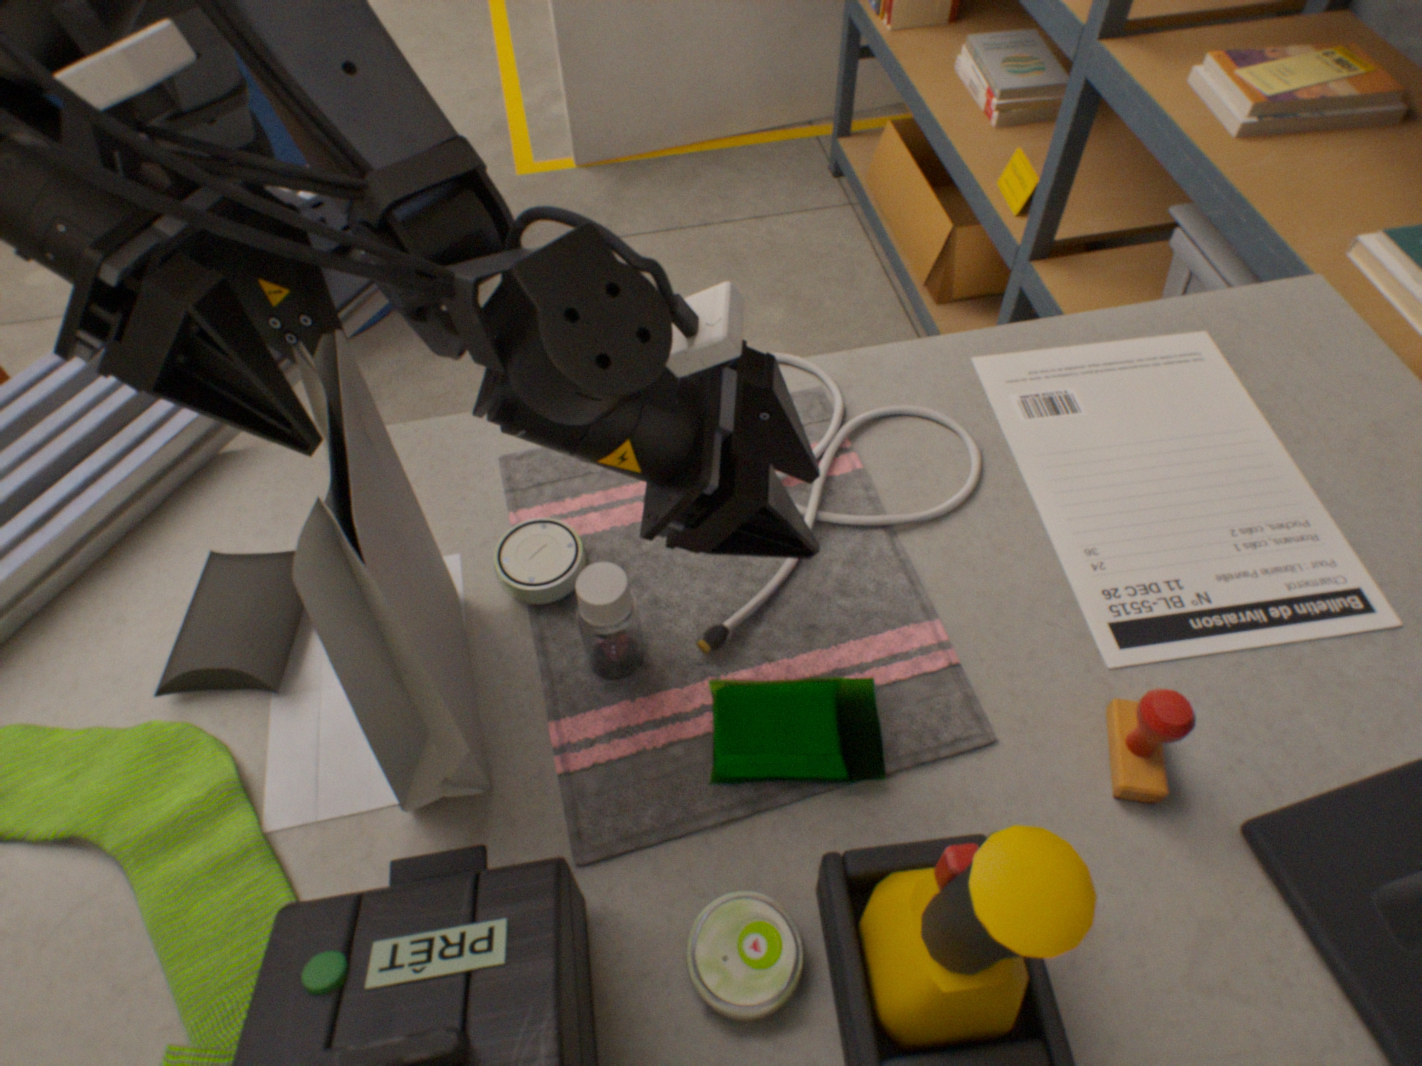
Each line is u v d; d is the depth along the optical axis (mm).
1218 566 664
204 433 720
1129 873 541
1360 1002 487
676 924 525
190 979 502
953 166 1751
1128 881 538
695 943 499
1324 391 768
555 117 2662
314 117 406
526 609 647
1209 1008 499
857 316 2162
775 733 570
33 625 641
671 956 515
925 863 484
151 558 673
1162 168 1696
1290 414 753
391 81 437
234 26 392
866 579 656
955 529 687
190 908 524
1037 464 721
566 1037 380
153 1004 502
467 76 2796
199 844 544
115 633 637
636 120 2465
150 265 390
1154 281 1511
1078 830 556
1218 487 707
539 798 568
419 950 402
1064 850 327
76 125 373
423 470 721
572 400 405
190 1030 488
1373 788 551
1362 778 574
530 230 2355
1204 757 582
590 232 396
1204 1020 496
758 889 536
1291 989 505
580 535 680
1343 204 1035
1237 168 1076
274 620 618
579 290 391
